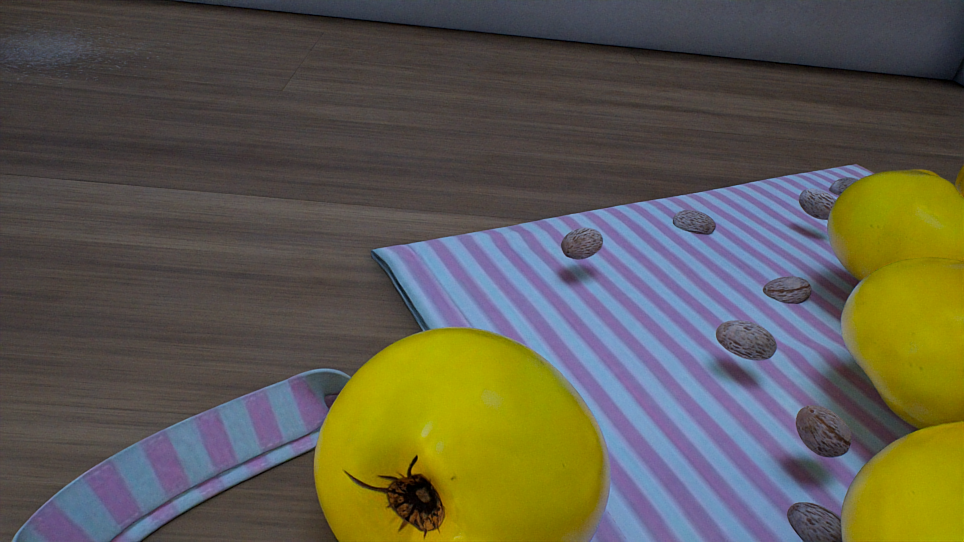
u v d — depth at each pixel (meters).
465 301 0.359
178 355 0.316
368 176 0.482
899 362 0.264
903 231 0.328
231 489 0.259
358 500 0.202
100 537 0.230
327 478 0.209
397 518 0.202
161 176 0.453
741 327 0.314
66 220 0.398
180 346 0.321
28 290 0.343
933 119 0.718
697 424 0.303
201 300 0.350
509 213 0.459
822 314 0.385
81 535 0.227
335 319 0.349
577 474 0.193
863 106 0.731
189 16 0.755
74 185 0.432
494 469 0.187
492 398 0.194
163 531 0.242
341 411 0.212
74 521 0.227
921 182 0.338
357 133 0.541
